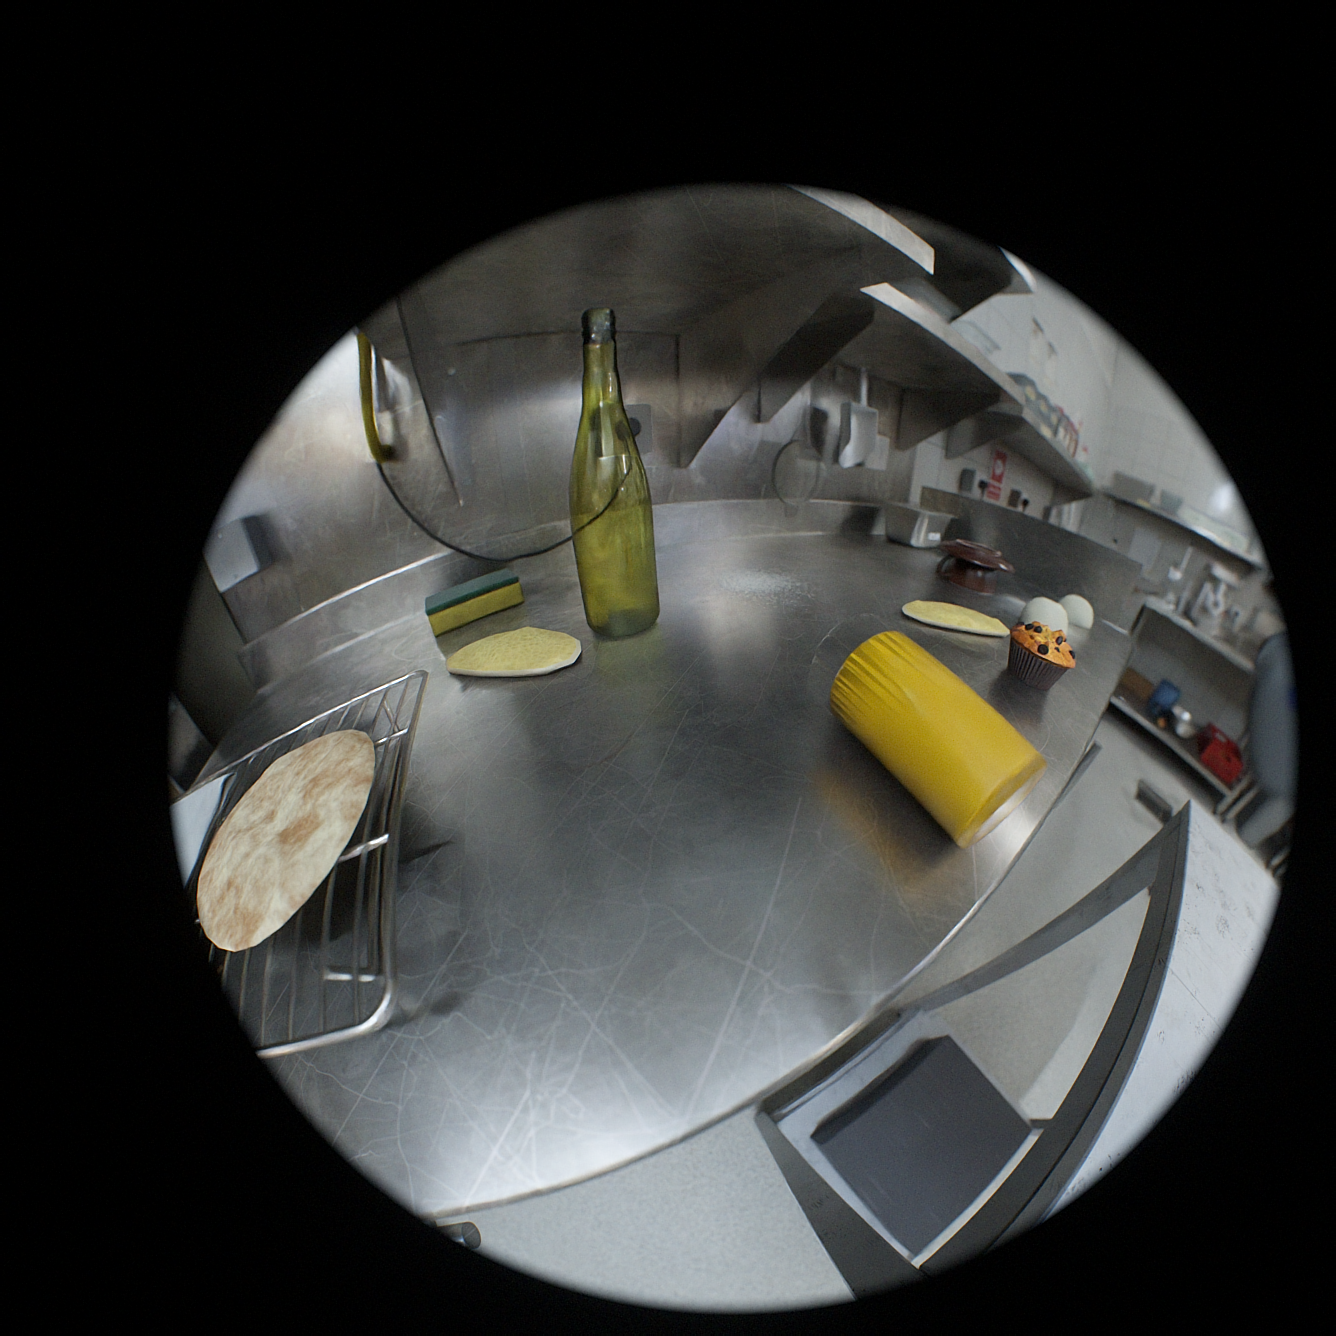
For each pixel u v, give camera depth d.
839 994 0.119
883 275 0.176
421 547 0.409
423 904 0.133
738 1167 0.510
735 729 0.233
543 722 0.236
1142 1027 0.090
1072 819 1.235
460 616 0.370
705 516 0.628
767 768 0.208
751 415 0.549
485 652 0.296
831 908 0.146
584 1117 0.081
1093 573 0.550
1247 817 0.948
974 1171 0.321
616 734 0.228
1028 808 0.183
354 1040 0.077
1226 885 0.128
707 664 0.292
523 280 0.160
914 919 0.140
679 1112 0.086
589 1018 0.109
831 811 0.186
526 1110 0.079
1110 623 0.557
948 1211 0.272
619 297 0.242
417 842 0.158
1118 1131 0.056
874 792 0.195
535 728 0.232
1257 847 0.892
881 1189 0.334
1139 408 0.949
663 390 0.450
